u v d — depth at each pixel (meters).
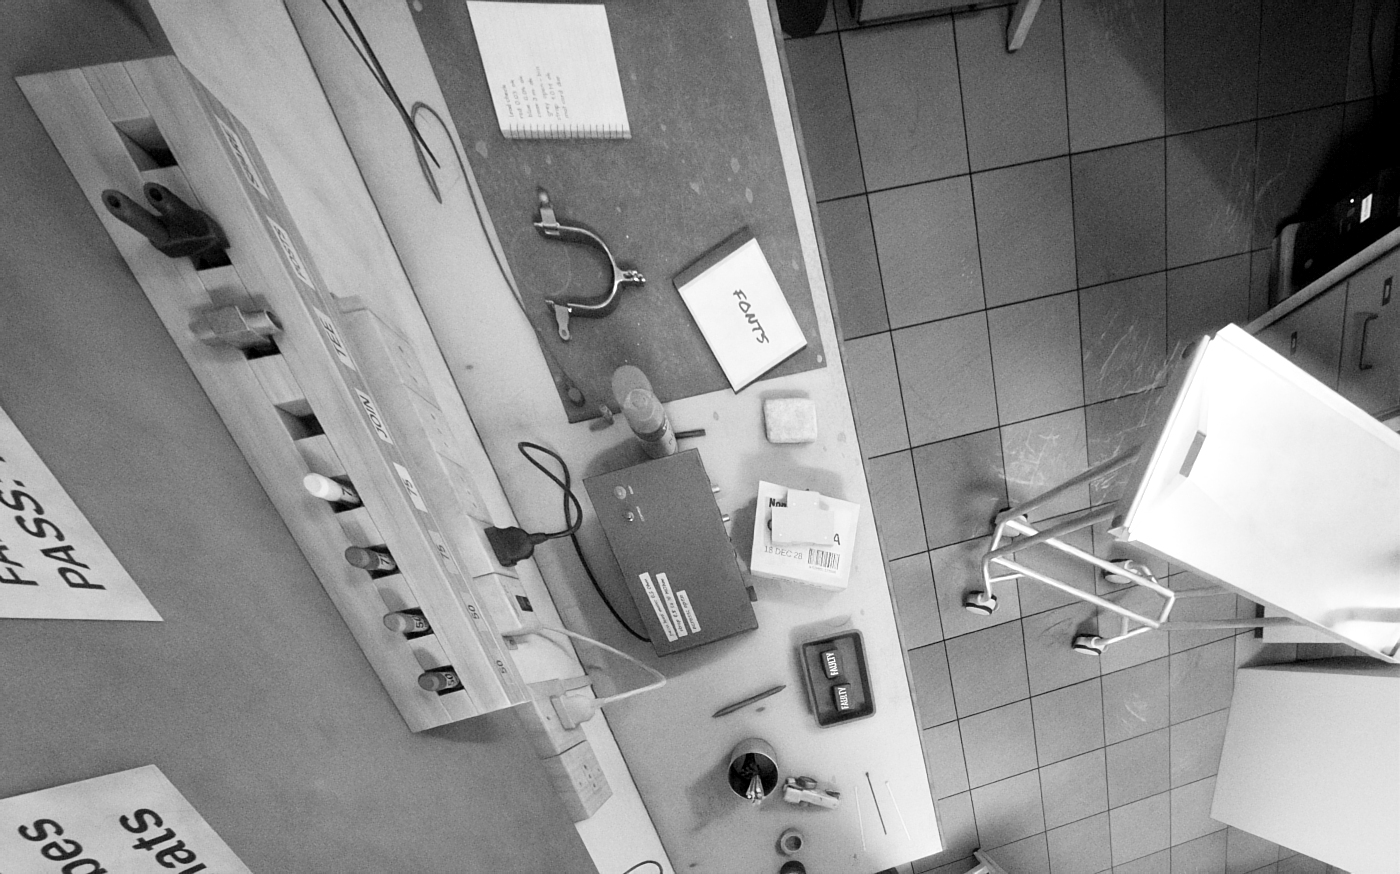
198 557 0.223
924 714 1.759
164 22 0.316
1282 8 1.310
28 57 0.217
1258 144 1.398
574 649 0.679
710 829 0.797
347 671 0.283
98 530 0.190
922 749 0.824
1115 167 1.351
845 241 1.291
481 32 0.477
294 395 0.256
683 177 0.543
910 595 1.616
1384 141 1.452
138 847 0.173
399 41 0.476
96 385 0.204
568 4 0.481
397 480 0.277
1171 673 1.901
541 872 0.411
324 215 0.420
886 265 1.323
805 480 0.663
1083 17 1.238
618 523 0.545
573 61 0.494
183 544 0.218
